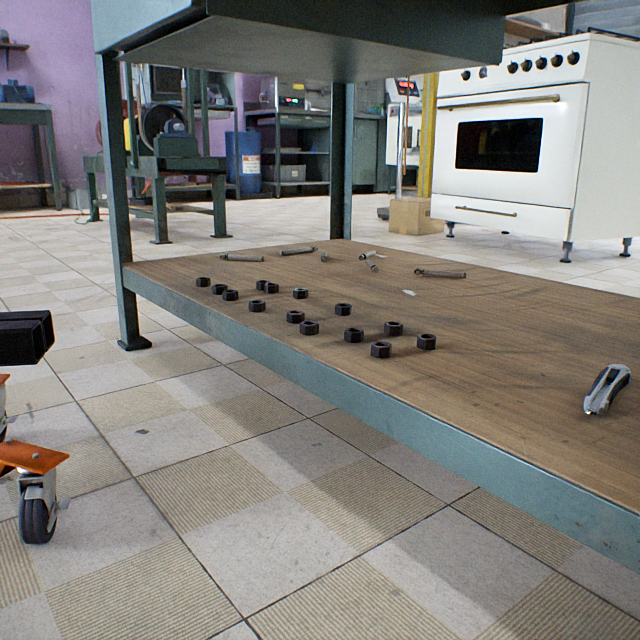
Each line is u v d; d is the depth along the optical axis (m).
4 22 4.162
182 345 1.276
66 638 0.494
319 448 0.836
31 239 2.832
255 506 0.695
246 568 0.589
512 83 2.325
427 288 1.009
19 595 0.542
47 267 2.133
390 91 3.598
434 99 3.934
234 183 5.283
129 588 0.557
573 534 0.414
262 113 5.331
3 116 3.832
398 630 0.511
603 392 0.550
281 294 0.956
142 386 1.050
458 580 0.573
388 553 0.614
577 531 0.411
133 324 1.277
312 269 1.164
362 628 0.513
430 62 1.082
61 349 1.241
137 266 1.183
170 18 0.770
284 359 0.710
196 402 0.985
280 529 0.652
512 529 0.653
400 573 0.583
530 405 0.539
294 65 1.143
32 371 1.113
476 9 1.023
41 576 0.569
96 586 0.558
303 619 0.523
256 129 5.764
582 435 0.480
